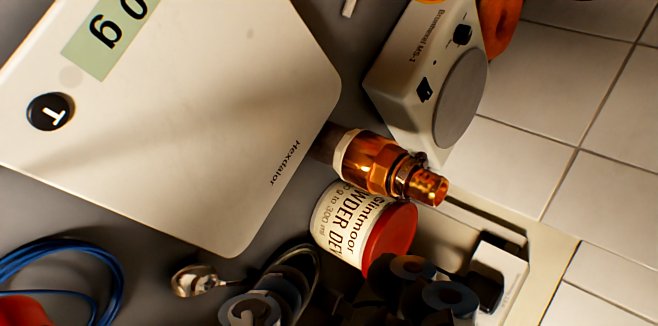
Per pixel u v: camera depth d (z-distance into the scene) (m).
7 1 0.236
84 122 0.263
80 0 0.241
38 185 0.277
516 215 0.636
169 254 0.370
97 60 0.256
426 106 0.499
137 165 0.297
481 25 0.592
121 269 0.327
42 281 0.300
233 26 0.315
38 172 0.255
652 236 0.572
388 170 0.399
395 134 0.559
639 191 0.594
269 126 0.376
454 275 0.582
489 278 0.567
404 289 0.228
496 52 0.634
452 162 0.686
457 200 0.669
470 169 0.674
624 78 0.650
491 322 0.565
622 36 0.673
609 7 0.695
